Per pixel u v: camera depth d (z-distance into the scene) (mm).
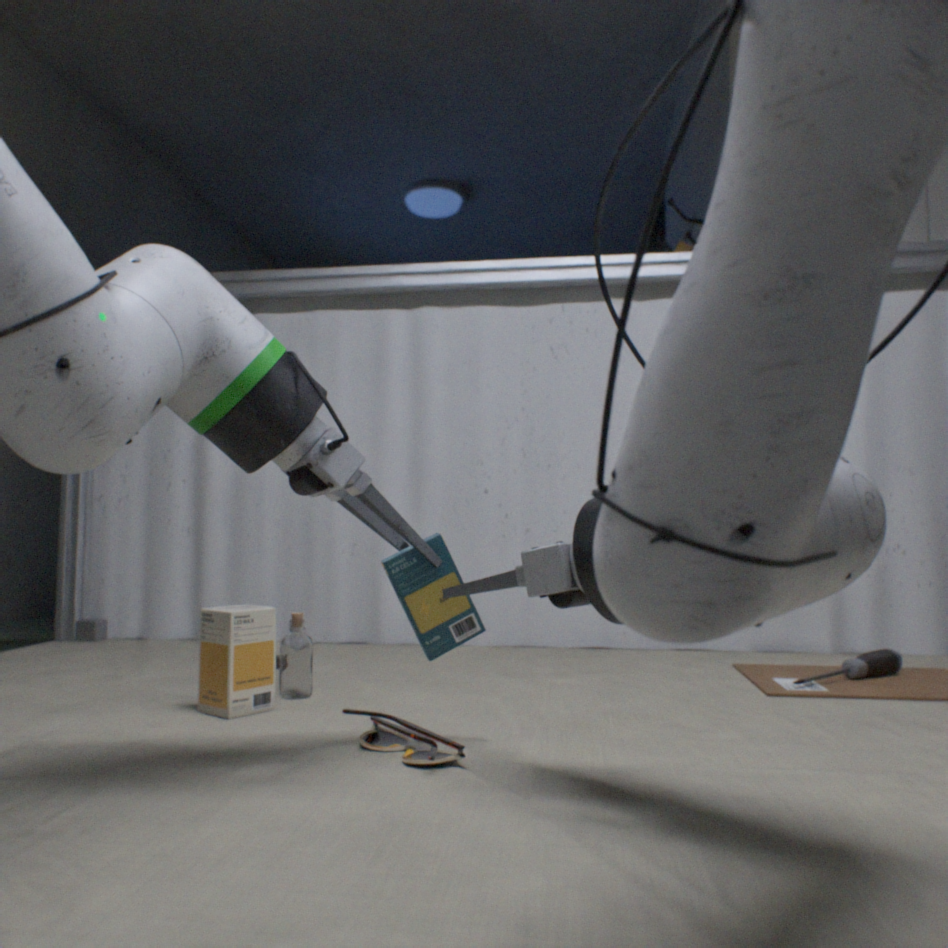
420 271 1370
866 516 459
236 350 609
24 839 510
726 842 506
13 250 447
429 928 397
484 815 553
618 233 3363
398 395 1410
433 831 524
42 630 1790
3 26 1978
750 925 400
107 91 2273
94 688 989
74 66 2150
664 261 1317
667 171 364
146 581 1444
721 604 364
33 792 600
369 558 1392
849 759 688
